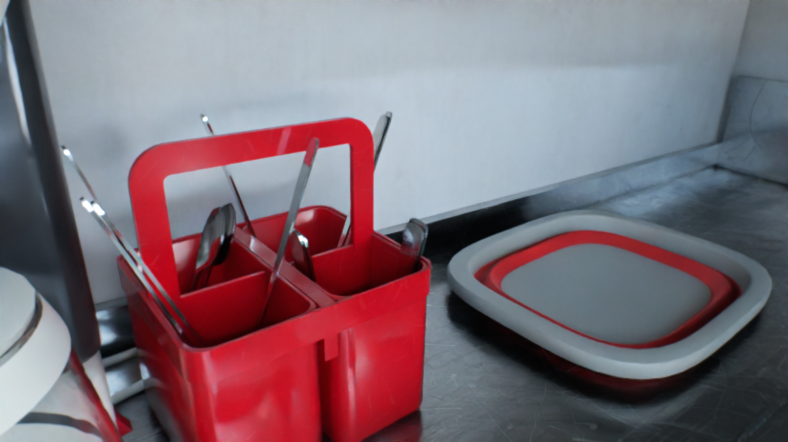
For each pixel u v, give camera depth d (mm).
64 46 355
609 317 483
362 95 499
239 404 277
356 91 494
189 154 286
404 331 339
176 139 416
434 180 583
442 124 565
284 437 303
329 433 345
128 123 393
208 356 256
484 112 595
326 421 345
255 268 349
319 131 331
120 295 428
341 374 321
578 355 404
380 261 381
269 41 433
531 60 611
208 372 259
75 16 354
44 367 165
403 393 358
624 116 752
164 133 409
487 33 562
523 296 514
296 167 483
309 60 458
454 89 560
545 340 421
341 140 343
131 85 386
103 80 375
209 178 440
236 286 329
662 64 766
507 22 573
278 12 430
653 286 536
